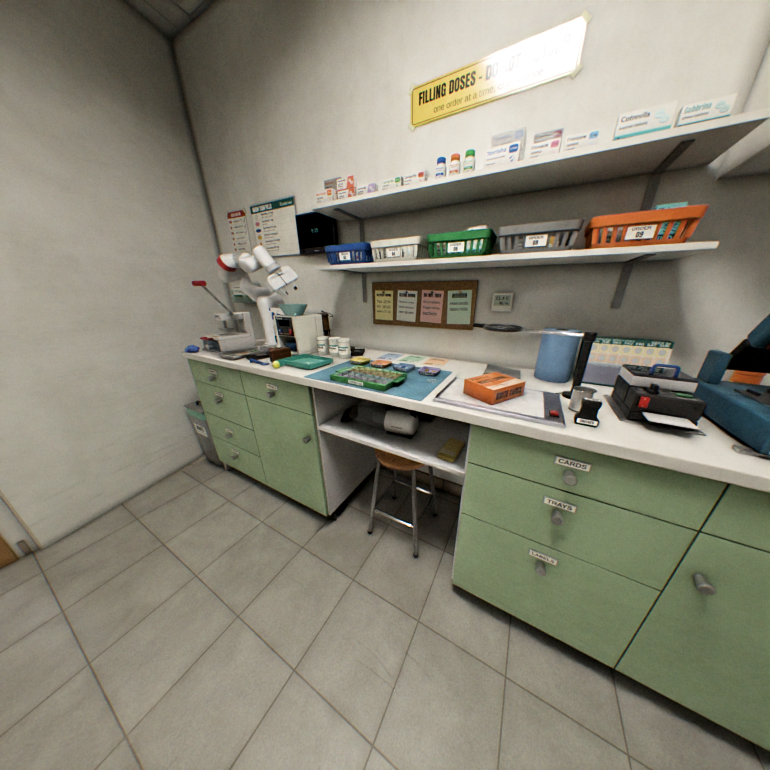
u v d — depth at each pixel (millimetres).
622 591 696
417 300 1310
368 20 1034
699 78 715
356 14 1047
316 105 1244
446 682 830
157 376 1643
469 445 798
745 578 555
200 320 1867
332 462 1274
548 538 751
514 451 713
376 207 1137
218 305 1987
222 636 938
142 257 1507
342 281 1505
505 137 853
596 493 645
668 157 707
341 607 1027
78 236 1259
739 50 672
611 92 797
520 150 808
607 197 875
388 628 963
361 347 1598
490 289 1142
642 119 658
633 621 709
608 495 633
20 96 1065
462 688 817
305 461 1248
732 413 604
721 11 667
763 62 653
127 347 1483
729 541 547
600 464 619
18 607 1021
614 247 762
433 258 1020
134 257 1472
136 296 1499
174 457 1792
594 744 717
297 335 1318
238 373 1279
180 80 1594
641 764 686
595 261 897
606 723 752
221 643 919
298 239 1502
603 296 965
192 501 1547
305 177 1399
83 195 1261
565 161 739
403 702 788
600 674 849
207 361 1352
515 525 791
